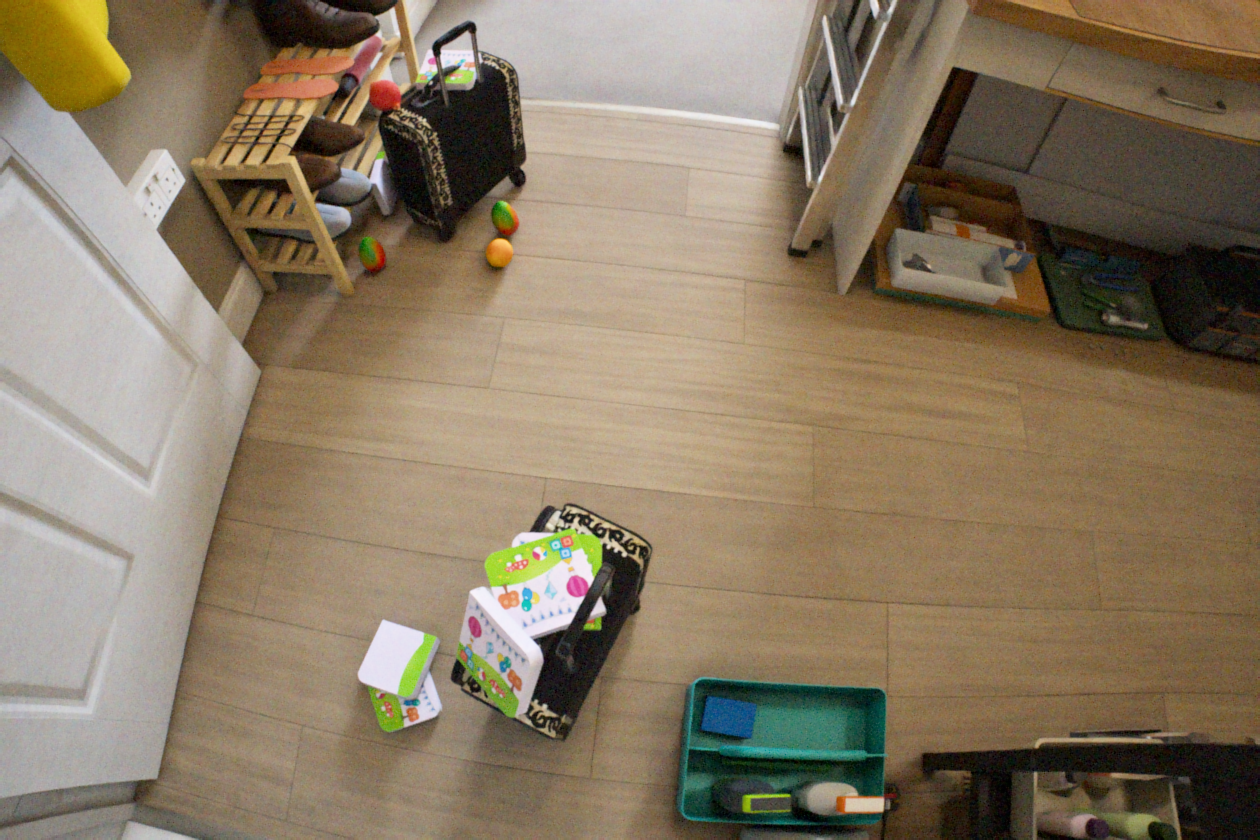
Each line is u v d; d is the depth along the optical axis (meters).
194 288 1.141
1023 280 1.613
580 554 0.868
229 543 1.271
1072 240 1.760
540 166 1.776
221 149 1.180
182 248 1.213
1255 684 1.208
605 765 1.132
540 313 1.555
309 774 1.083
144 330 1.005
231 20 1.196
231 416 1.329
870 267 1.666
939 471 1.422
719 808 1.101
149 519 1.051
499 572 0.846
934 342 1.578
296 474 1.349
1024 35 0.920
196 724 1.100
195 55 1.115
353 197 1.496
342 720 1.135
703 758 1.142
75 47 0.597
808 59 1.601
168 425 1.109
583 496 1.362
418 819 1.066
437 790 1.093
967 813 1.096
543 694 0.836
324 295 1.558
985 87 1.520
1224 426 1.523
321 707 1.142
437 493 1.349
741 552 1.324
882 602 1.288
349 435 1.396
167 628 1.101
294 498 1.325
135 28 0.949
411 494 1.345
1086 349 1.605
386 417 1.419
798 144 1.818
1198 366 1.611
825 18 1.419
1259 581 1.321
